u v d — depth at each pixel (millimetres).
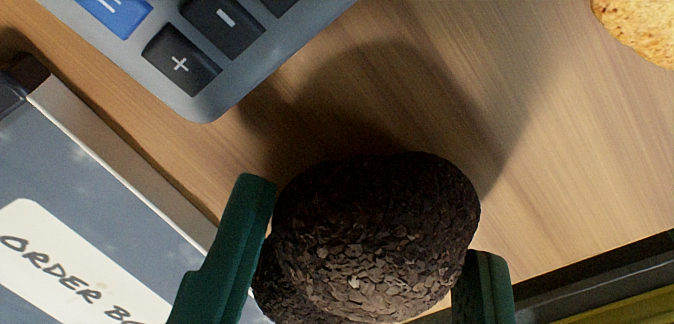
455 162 154
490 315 125
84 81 144
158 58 120
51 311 197
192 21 113
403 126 147
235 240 115
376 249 111
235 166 161
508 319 126
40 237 168
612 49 127
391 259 111
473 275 137
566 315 1168
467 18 125
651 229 166
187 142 156
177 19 116
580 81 133
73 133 140
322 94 141
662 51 121
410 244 113
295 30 114
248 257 113
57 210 159
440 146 150
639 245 1282
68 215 160
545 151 149
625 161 149
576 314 1163
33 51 139
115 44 122
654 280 1069
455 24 126
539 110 140
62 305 194
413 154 136
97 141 146
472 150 150
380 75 136
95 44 123
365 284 113
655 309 1057
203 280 105
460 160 153
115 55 124
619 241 171
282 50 118
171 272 176
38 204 158
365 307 117
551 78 133
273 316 146
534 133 145
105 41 122
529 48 128
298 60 135
